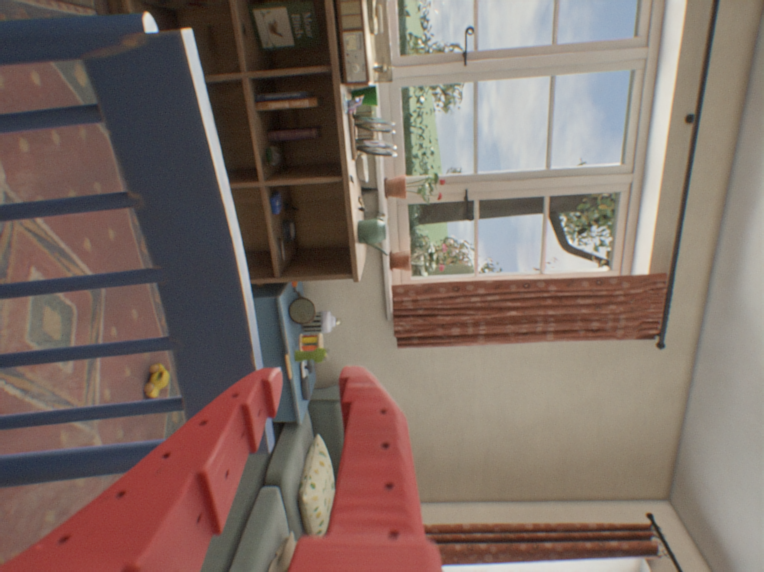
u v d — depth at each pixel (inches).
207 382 18.16
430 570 2.24
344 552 2.36
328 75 82.60
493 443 111.15
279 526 76.50
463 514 115.01
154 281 16.85
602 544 100.46
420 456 113.67
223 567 67.66
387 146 77.13
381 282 97.72
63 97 57.29
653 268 93.60
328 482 94.06
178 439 3.76
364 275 97.35
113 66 13.76
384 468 3.43
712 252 91.81
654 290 92.30
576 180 95.27
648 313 94.16
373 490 3.25
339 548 2.39
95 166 62.46
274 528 74.52
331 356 104.81
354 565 2.28
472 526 106.58
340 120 70.17
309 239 93.77
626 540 103.01
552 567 104.20
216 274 16.77
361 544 2.41
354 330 102.14
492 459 112.87
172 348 17.83
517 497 116.74
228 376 18.03
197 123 14.42
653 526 104.85
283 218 84.86
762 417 80.90
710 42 76.56
